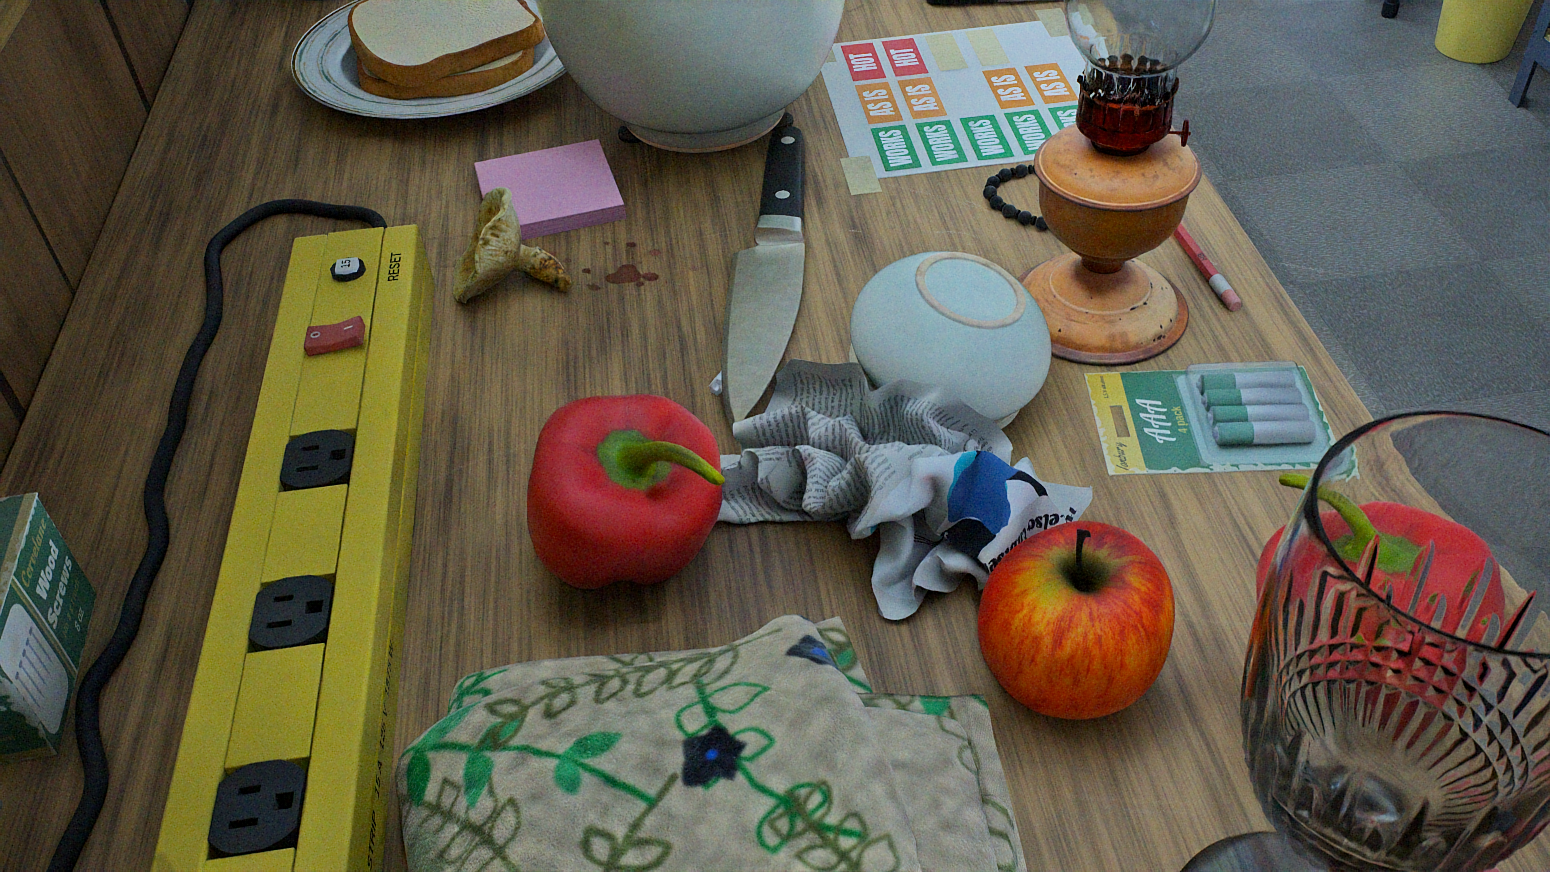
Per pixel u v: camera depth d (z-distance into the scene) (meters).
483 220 0.728
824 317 0.699
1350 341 2.048
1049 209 0.636
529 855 0.427
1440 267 2.170
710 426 0.642
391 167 0.826
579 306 0.716
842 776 0.443
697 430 0.553
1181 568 0.565
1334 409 0.631
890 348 0.595
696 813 0.436
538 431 0.645
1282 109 2.545
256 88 0.907
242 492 0.565
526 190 0.782
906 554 0.550
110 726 0.531
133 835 0.495
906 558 0.550
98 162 0.802
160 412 0.668
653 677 0.496
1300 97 2.574
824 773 0.444
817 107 0.856
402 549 0.573
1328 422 0.625
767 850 0.425
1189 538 0.577
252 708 0.484
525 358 0.686
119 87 0.849
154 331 0.716
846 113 0.848
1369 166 2.391
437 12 0.910
